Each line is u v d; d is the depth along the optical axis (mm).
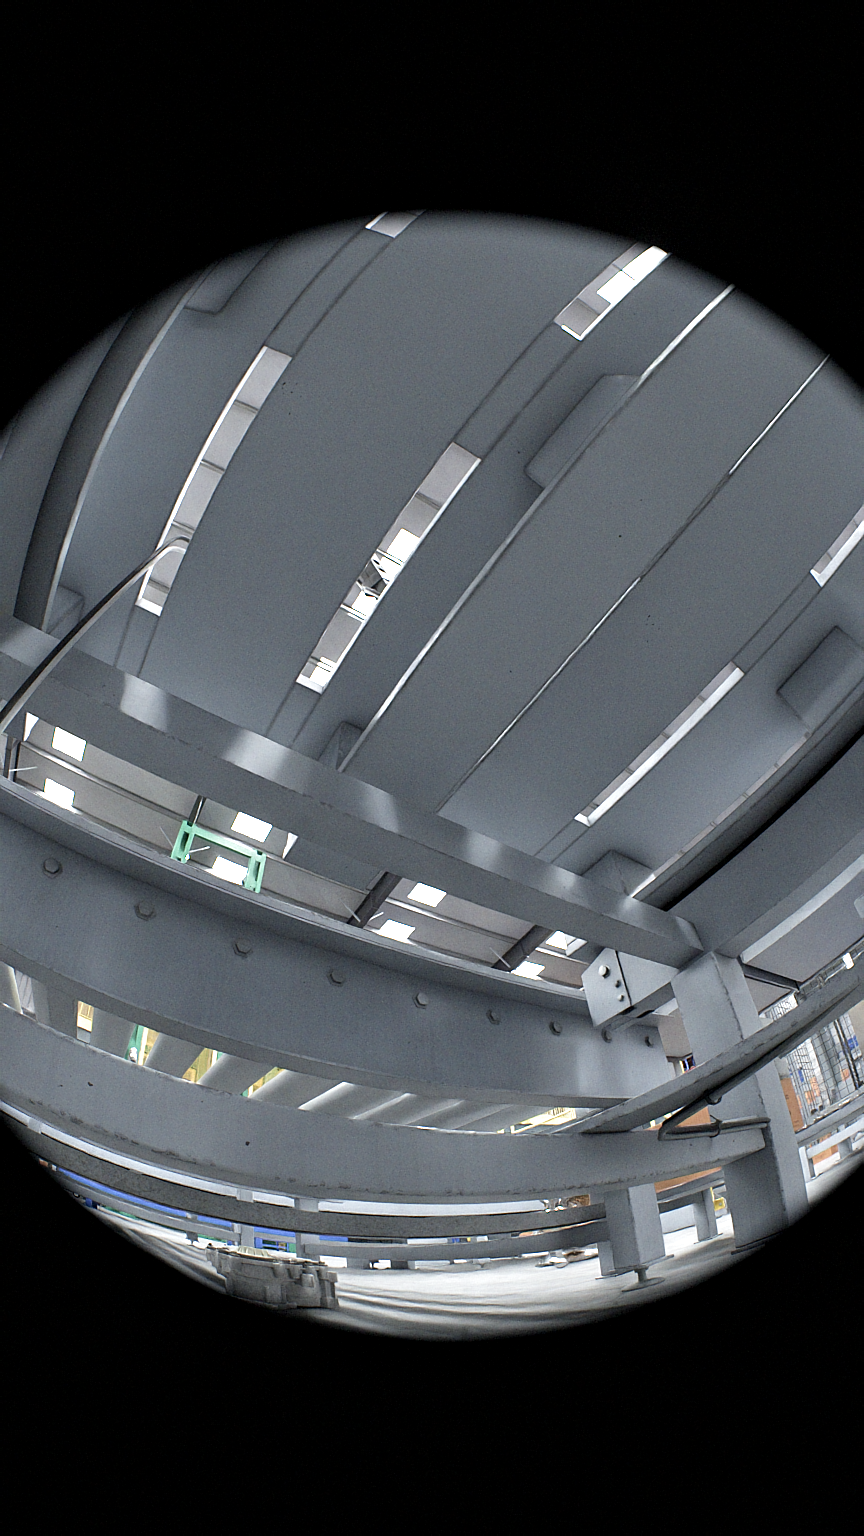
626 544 459
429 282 377
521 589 485
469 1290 1040
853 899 1049
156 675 642
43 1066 189
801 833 638
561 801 835
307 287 367
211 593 583
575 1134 359
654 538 456
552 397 471
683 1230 1971
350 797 497
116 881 626
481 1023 833
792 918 1092
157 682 649
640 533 452
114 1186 408
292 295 370
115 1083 212
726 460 403
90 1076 205
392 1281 1496
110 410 326
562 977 21872
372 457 506
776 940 1106
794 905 641
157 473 480
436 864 530
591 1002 833
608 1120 353
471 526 564
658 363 348
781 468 511
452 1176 284
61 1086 189
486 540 576
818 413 452
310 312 389
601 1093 855
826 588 618
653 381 357
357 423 479
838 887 1013
